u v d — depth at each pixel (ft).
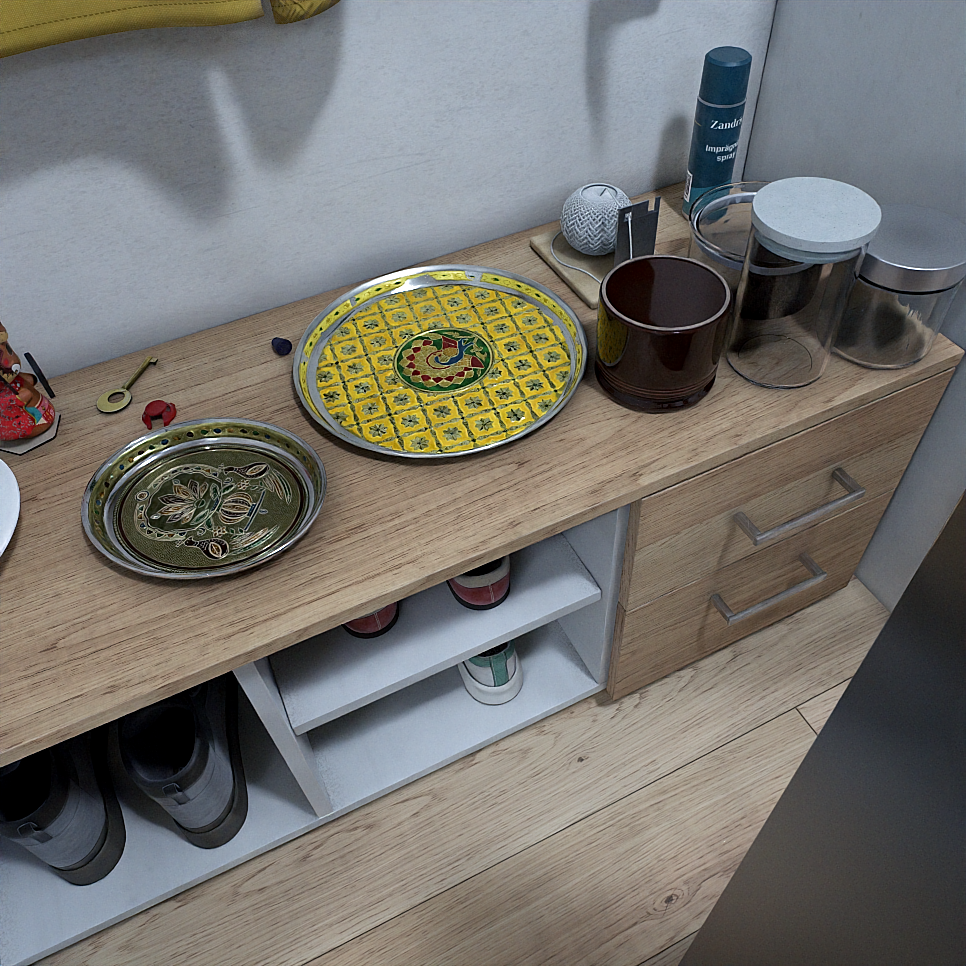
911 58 2.645
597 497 2.334
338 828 3.232
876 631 3.687
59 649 2.091
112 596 2.192
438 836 3.193
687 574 2.878
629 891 3.026
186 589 2.195
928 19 2.542
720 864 3.072
